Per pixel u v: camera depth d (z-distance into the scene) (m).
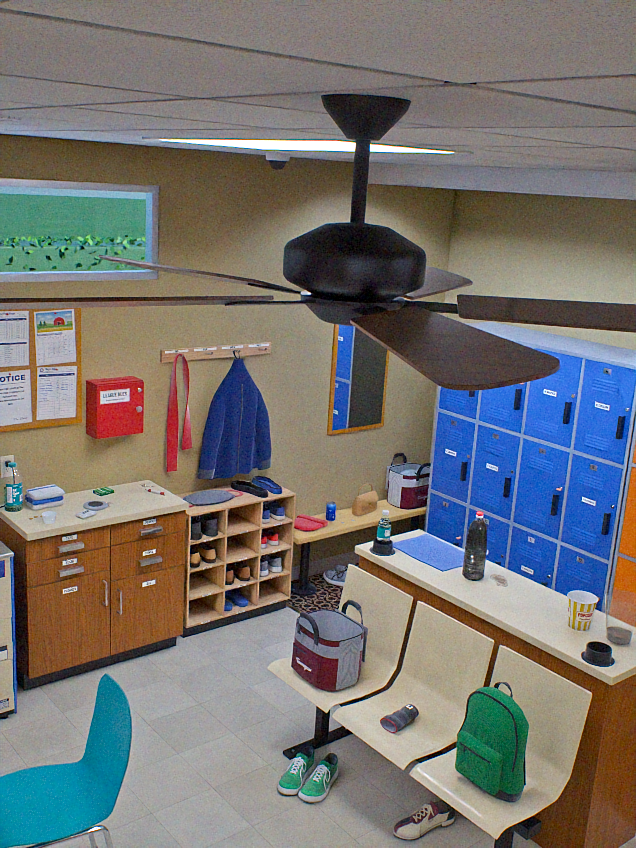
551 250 5.779
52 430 4.907
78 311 4.821
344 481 6.349
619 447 5.028
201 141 3.583
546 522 5.478
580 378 5.173
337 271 1.380
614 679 3.459
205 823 3.868
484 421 5.766
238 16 0.758
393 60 0.967
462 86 1.180
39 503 4.750
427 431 6.755
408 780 4.229
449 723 3.911
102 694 3.427
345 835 3.847
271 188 5.404
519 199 5.926
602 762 3.601
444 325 1.197
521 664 3.707
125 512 4.808
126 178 4.828
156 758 4.276
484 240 6.190
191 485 5.555
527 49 0.838
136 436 5.236
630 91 1.118
